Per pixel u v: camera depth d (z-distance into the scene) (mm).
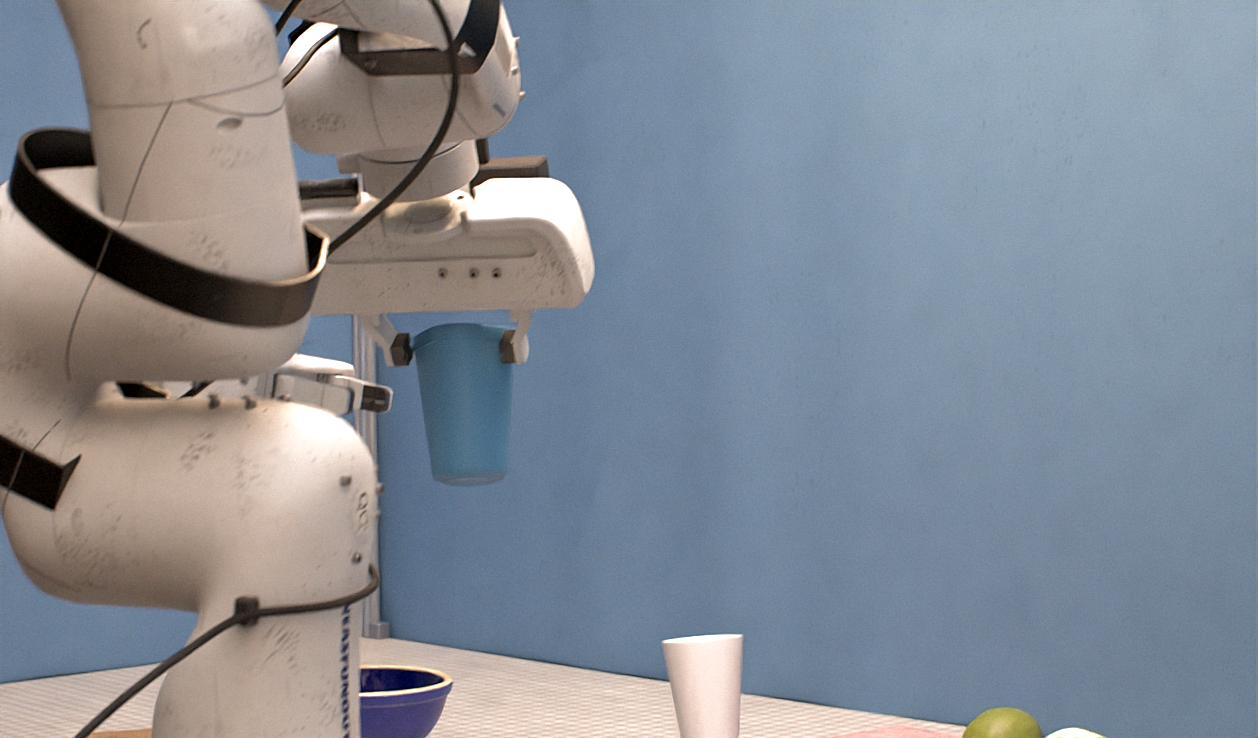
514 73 1234
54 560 950
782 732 1947
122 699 846
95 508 936
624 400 2260
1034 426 1907
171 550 927
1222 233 1766
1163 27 1798
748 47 2122
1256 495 1750
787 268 2100
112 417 958
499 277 1384
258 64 882
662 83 2209
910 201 1990
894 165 2001
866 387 2031
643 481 2246
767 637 2130
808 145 2077
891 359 2010
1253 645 1756
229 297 889
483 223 1355
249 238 891
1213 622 1782
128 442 942
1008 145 1916
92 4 857
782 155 2100
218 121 872
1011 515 1927
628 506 2261
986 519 1945
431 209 1387
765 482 2126
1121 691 1848
